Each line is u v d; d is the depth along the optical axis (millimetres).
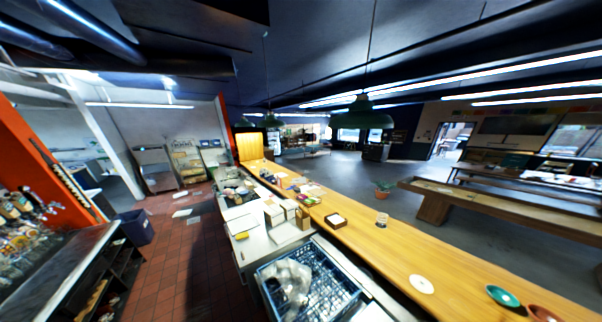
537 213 1778
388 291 911
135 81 2895
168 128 3963
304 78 2924
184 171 4134
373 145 6385
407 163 6225
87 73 2419
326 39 1577
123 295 1454
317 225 1496
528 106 4196
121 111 3423
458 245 2089
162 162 3764
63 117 4343
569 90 3694
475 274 866
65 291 948
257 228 1470
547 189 3688
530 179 2888
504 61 1823
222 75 1638
